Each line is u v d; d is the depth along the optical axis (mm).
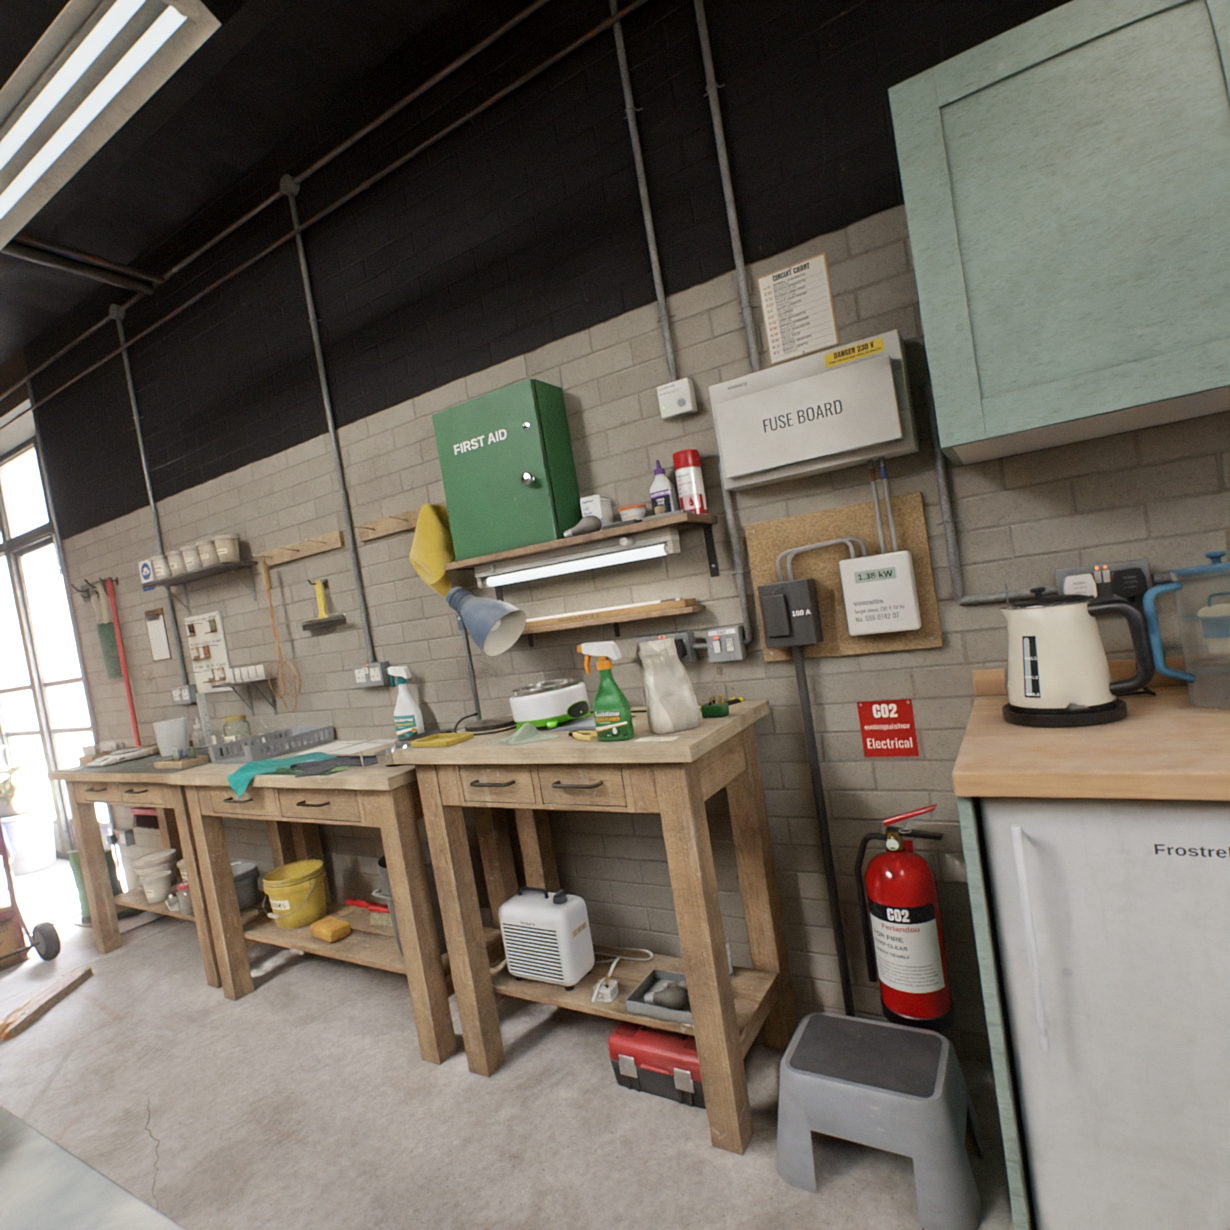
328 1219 1413
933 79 1154
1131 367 1063
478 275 2065
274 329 2575
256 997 2391
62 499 3601
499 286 2031
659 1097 1625
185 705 3203
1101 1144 980
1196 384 1026
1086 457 1355
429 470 2255
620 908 2062
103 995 2572
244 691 2942
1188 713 1106
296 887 2390
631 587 1920
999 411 1160
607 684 1485
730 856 1856
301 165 2401
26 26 1872
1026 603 1174
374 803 1884
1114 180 1054
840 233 1539
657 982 1735
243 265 2561
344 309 2373
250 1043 2107
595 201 1840
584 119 1828
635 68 1740
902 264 1482
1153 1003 929
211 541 2784
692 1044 1607
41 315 3349
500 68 1943
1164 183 1024
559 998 1732
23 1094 2009
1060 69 1072
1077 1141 995
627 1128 1542
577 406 1942
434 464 2241
